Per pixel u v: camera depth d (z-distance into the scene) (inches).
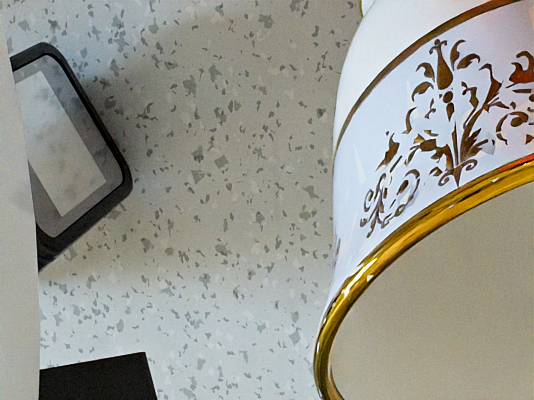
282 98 11.64
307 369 12.28
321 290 12.01
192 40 11.79
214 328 12.51
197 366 12.69
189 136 12.06
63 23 12.20
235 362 12.53
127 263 12.66
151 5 11.84
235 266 12.25
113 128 12.32
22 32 12.38
